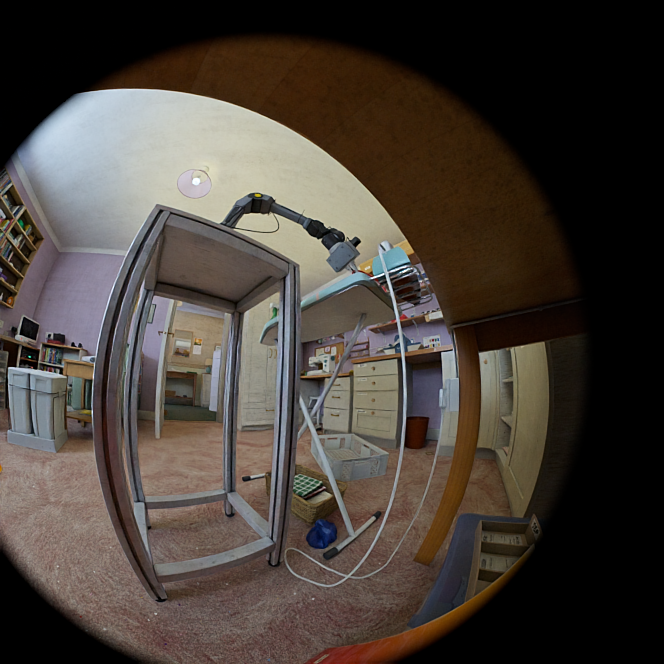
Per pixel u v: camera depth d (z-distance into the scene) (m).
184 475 0.829
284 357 0.390
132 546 0.134
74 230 1.048
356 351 2.349
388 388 1.362
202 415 2.875
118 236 1.541
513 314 0.121
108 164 0.505
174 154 0.715
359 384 1.650
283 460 0.345
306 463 1.156
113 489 0.155
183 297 0.543
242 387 2.130
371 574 0.191
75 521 0.185
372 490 0.684
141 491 0.375
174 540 0.338
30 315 0.928
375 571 0.196
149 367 2.048
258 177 1.110
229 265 0.437
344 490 0.595
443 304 0.220
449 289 0.174
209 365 4.344
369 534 0.376
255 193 0.508
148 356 2.055
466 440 0.216
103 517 0.289
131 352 0.430
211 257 0.400
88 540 0.155
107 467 0.159
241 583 0.218
